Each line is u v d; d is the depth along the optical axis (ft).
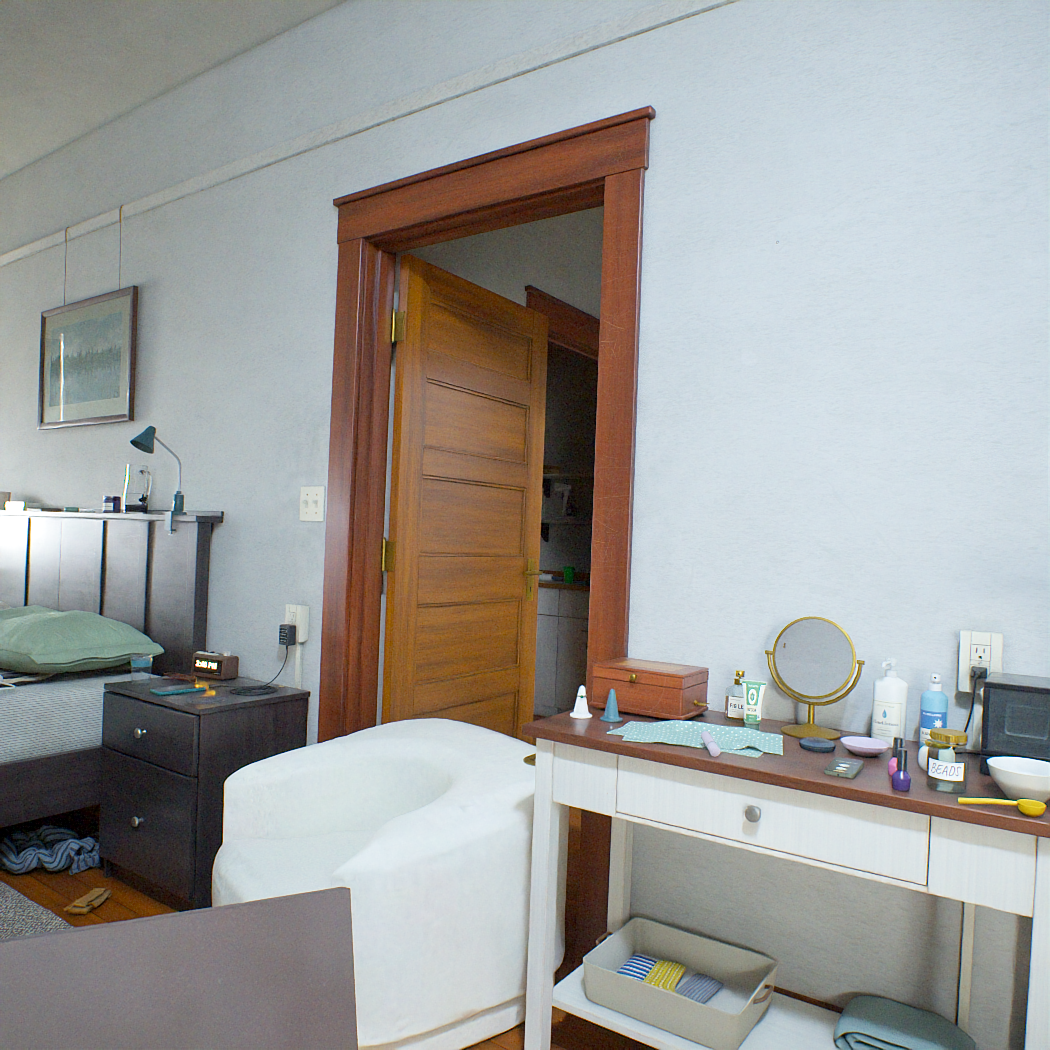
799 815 4.392
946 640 5.212
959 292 5.229
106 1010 0.766
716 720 5.672
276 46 9.349
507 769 6.556
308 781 7.202
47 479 12.119
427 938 5.461
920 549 5.319
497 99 7.454
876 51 5.560
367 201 8.288
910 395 5.383
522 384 10.446
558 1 7.102
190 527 9.401
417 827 5.664
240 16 9.001
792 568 5.795
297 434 8.875
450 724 7.857
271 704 8.101
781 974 5.730
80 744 8.407
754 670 5.926
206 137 10.077
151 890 7.943
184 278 10.225
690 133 6.346
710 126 6.252
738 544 6.027
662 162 6.478
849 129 5.654
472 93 7.628
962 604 5.166
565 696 16.600
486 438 9.915
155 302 10.588
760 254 5.998
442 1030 5.620
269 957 0.852
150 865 7.734
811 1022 5.260
